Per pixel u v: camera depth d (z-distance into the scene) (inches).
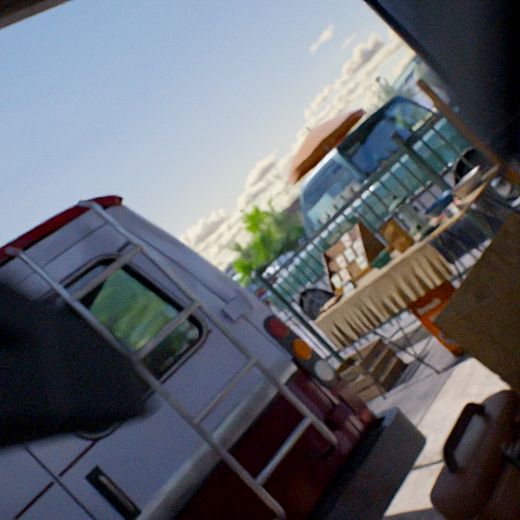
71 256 85.87
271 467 78.01
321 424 83.43
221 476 79.54
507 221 41.32
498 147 2.79
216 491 78.47
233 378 81.09
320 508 82.48
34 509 69.44
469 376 149.50
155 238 92.61
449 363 168.01
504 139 2.75
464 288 37.12
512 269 39.22
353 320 172.30
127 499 73.63
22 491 69.73
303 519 81.59
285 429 86.03
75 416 3.03
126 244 86.01
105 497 72.74
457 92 2.86
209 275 92.81
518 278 38.96
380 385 190.82
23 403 2.84
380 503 83.09
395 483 85.37
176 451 78.54
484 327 32.47
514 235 40.93
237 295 91.17
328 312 177.21
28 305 3.28
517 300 30.28
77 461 73.27
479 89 2.54
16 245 84.01
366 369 191.16
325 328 181.81
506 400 30.86
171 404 76.62
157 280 88.36
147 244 91.14
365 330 171.50
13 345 3.10
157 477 76.25
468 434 31.03
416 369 186.55
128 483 74.58
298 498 82.54
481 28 2.12
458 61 2.57
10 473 70.05
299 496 82.71
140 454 76.58
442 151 235.01
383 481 84.72
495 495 27.61
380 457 86.15
